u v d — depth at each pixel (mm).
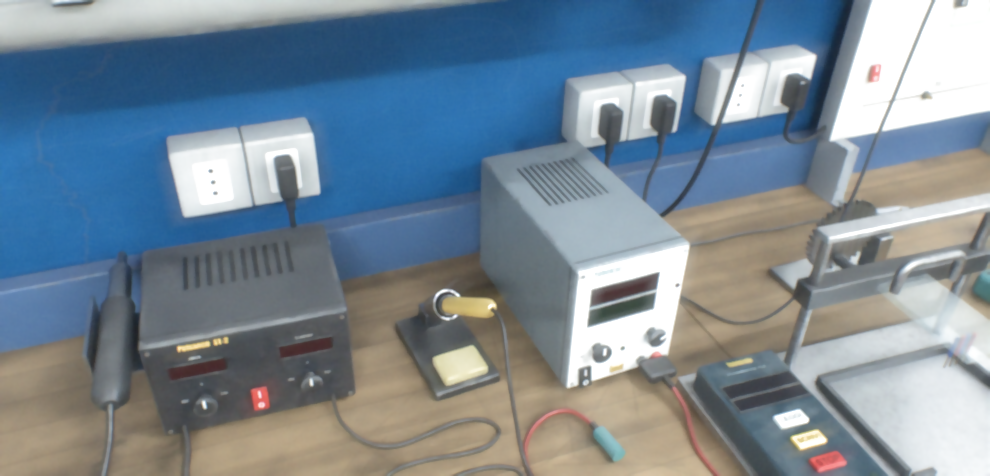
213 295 788
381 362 892
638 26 997
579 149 961
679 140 1124
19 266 881
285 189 860
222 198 872
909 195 1200
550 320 849
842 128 1138
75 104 810
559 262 795
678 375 882
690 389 841
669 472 774
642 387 866
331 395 827
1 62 766
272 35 841
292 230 882
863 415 816
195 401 779
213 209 876
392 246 1009
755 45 1080
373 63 898
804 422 760
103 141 839
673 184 1125
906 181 1233
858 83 1100
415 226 1004
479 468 769
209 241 863
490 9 913
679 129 1113
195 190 856
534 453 790
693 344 923
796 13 1075
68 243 887
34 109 799
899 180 1236
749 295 999
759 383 802
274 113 889
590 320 807
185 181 847
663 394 858
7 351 899
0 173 821
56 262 894
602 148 1082
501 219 921
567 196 873
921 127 1246
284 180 853
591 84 984
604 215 843
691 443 804
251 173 869
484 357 883
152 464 774
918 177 1244
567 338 817
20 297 869
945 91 1172
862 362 879
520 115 1006
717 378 807
